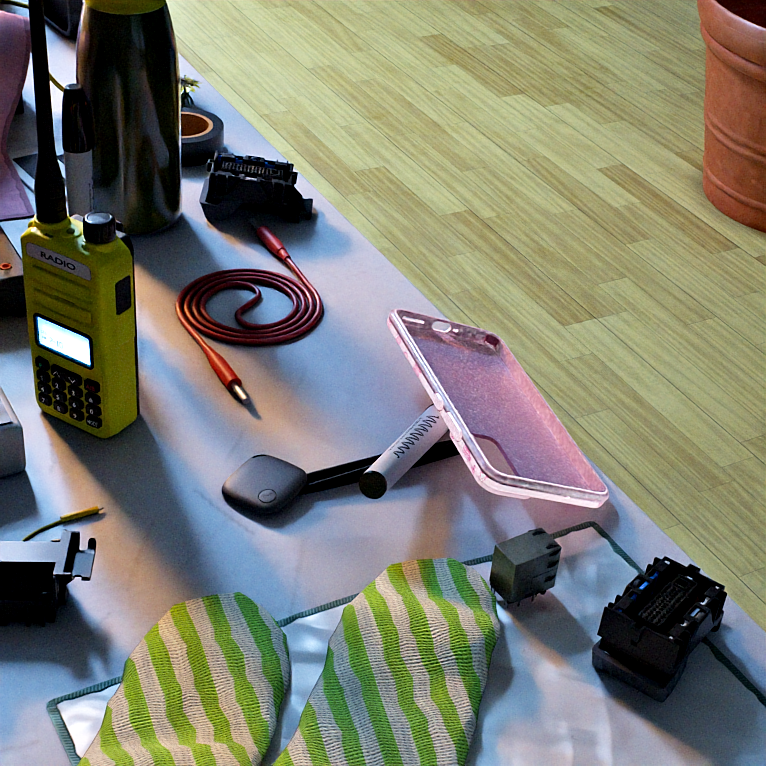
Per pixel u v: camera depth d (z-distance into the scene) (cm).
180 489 73.4
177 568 68.5
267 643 63.7
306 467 75.6
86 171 82.8
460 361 82.3
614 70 327.1
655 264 254.3
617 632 63.5
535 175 279.8
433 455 76.3
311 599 67.5
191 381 81.3
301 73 312.2
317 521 72.1
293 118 293.0
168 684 61.2
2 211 95.4
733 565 189.2
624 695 63.8
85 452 75.3
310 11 343.2
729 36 248.2
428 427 74.8
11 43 103.3
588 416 214.6
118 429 76.2
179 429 77.5
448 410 74.5
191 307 87.7
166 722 59.5
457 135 292.2
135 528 70.7
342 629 64.4
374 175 274.6
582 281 247.4
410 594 66.4
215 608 65.3
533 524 73.2
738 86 254.0
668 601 64.5
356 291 90.7
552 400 217.3
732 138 261.0
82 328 72.6
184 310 86.8
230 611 65.2
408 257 249.7
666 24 354.1
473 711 61.5
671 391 221.7
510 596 67.0
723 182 268.9
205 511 72.1
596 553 71.6
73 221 72.3
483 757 60.3
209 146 103.1
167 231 95.1
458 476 76.0
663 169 286.3
